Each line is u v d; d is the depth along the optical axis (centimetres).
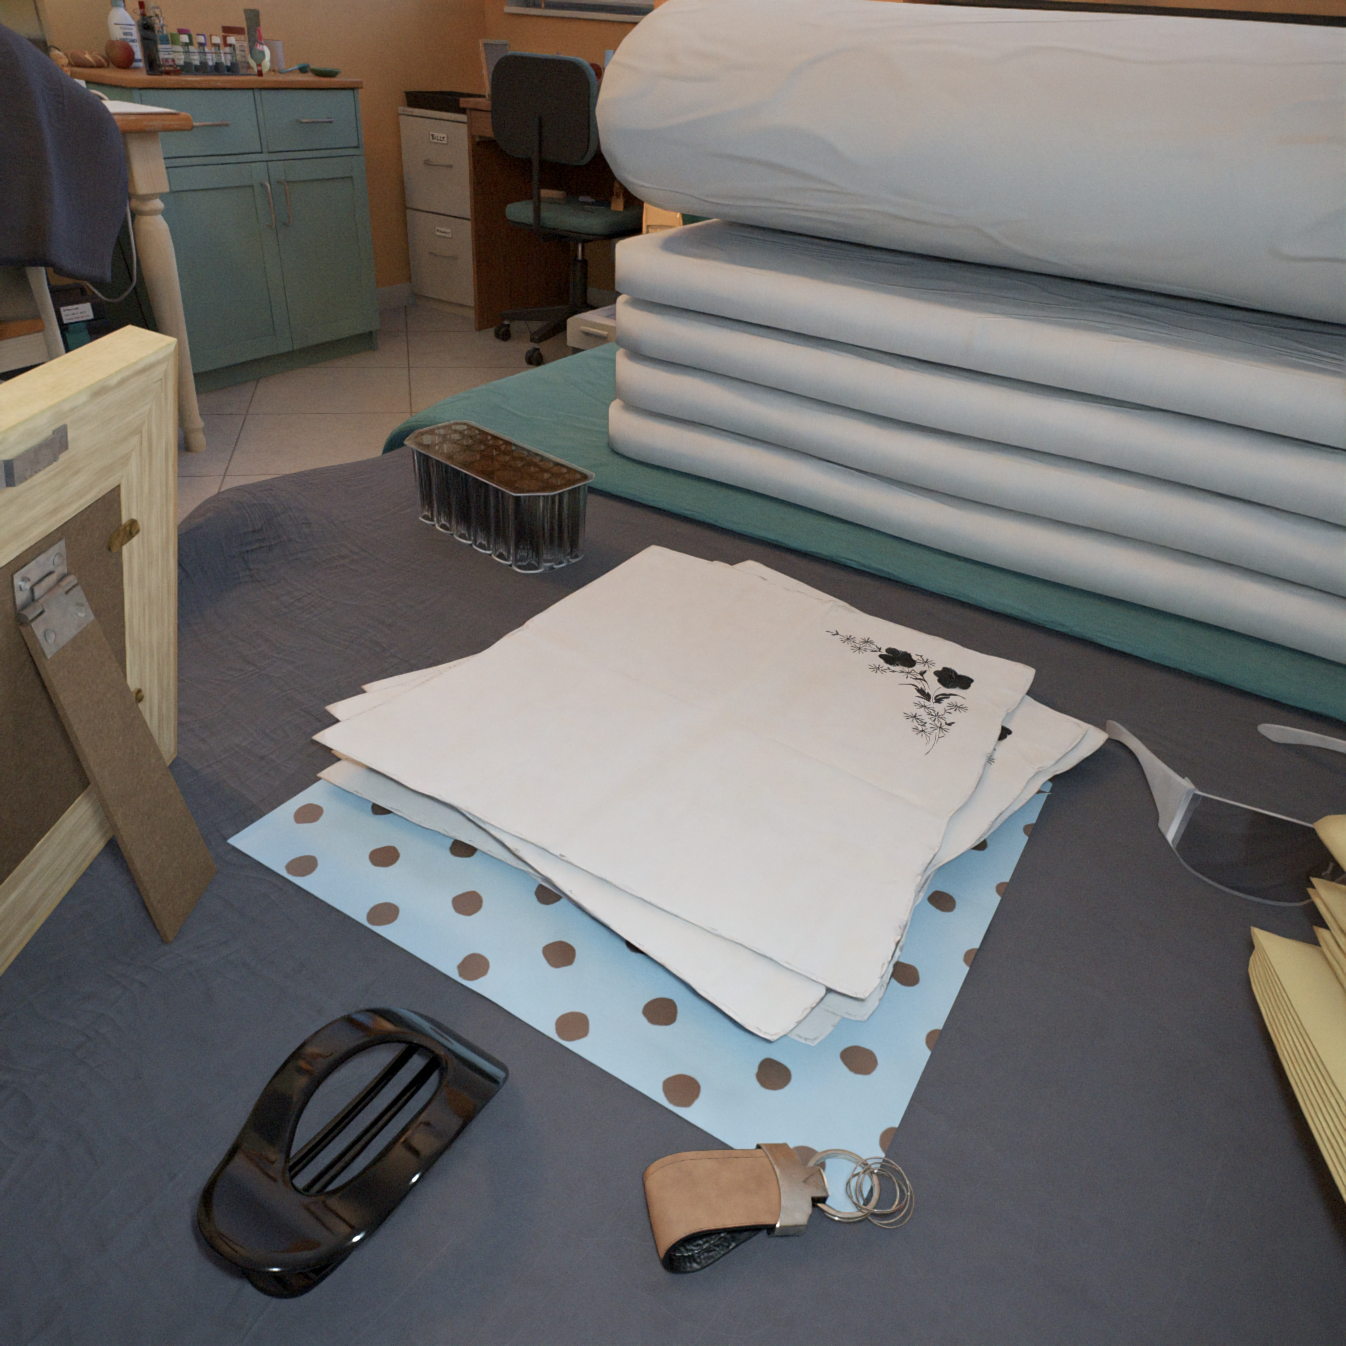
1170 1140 35.3
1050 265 65.5
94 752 35.3
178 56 256.7
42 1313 28.1
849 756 49.7
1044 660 63.2
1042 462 66.1
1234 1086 37.4
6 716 33.2
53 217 165.8
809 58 63.8
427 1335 28.4
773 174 66.8
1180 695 60.7
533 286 381.8
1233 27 58.5
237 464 244.6
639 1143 33.9
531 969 39.6
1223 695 61.1
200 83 251.0
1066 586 68.6
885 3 68.8
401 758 46.2
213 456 247.9
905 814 46.3
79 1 258.3
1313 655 62.5
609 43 353.9
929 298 67.4
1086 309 67.4
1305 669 61.3
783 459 75.3
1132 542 66.3
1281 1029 33.5
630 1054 36.7
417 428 88.0
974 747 51.5
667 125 68.0
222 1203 28.3
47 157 163.5
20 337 182.6
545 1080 35.7
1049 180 57.5
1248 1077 37.8
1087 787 52.3
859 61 62.4
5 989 37.3
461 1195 32.0
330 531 70.0
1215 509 61.1
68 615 34.0
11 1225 30.1
